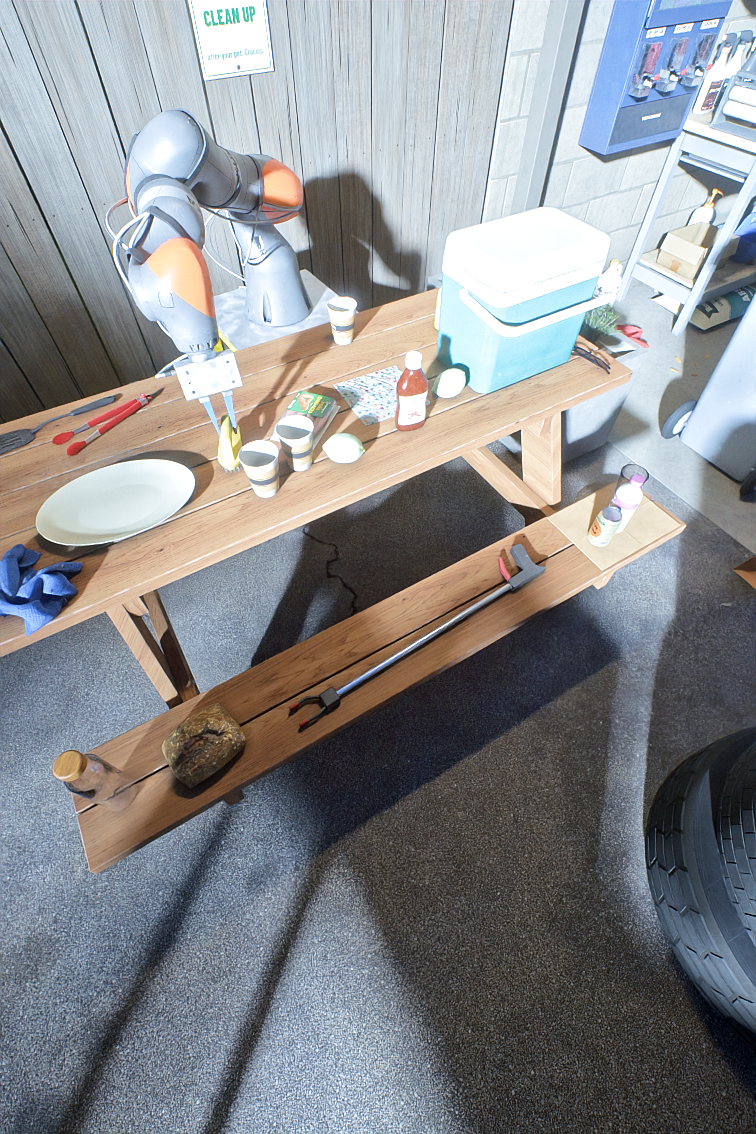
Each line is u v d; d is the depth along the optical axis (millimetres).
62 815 1514
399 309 1737
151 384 1496
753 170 2366
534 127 2123
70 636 1859
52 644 1841
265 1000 1269
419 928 1353
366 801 1534
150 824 1109
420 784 1562
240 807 1525
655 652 1817
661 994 1274
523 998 1270
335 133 1840
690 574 2012
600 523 1470
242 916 1369
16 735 1651
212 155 1205
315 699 1272
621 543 1550
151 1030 1237
